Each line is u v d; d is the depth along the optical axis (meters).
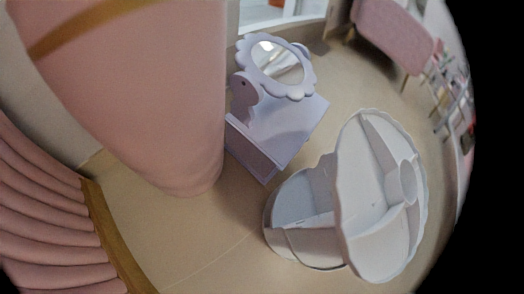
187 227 0.335
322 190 0.262
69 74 0.066
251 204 0.366
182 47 0.095
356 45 0.994
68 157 0.302
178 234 0.324
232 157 0.442
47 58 0.052
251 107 0.286
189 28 0.088
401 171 0.101
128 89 0.092
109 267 0.170
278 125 0.319
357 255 0.070
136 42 0.073
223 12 0.115
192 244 0.310
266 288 0.232
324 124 0.497
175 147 0.168
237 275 0.261
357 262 0.065
